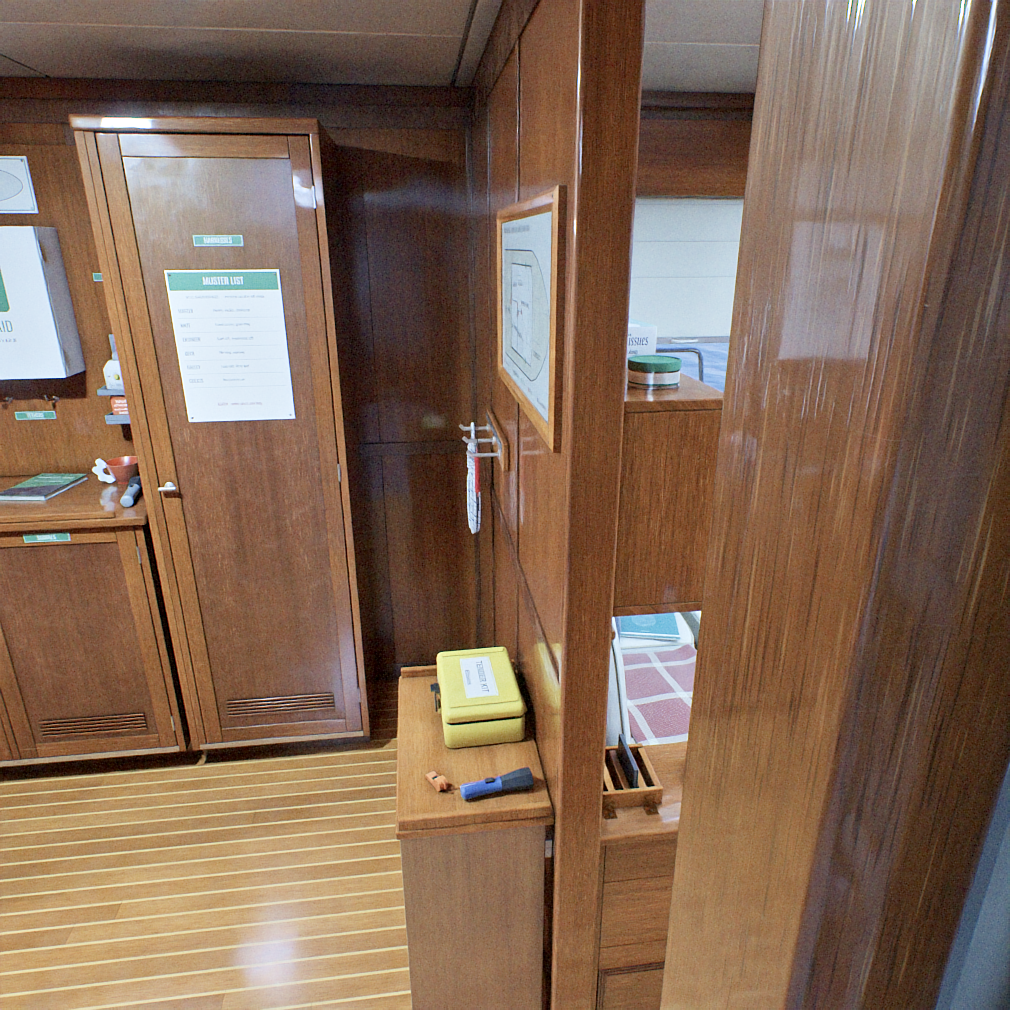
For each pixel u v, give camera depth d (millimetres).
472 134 2119
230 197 1738
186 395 1883
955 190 104
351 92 2077
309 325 1859
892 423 118
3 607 2022
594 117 804
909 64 110
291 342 1874
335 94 2074
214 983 1635
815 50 134
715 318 2418
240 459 1963
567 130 887
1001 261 107
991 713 139
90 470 2340
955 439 117
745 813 181
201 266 1783
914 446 117
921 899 155
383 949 1712
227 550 2049
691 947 225
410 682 1599
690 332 2424
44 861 1961
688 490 1016
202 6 1388
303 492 2019
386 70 1901
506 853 1241
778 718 161
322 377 1909
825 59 131
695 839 217
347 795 2192
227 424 1926
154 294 1791
